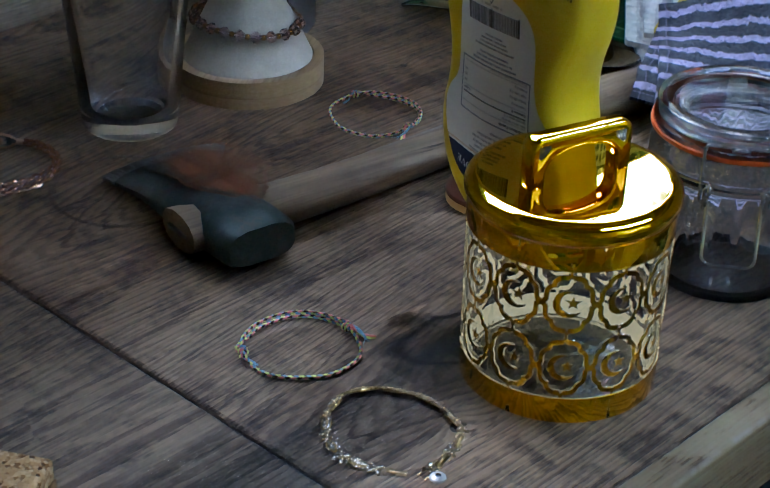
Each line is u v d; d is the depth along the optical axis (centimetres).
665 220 80.0
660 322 84.5
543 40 85.7
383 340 89.9
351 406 84.6
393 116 112.7
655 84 111.4
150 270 95.3
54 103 113.0
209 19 113.4
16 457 75.9
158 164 103.8
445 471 80.5
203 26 112.7
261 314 91.7
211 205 96.4
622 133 82.8
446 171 106.3
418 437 82.7
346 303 92.9
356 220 100.7
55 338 89.2
